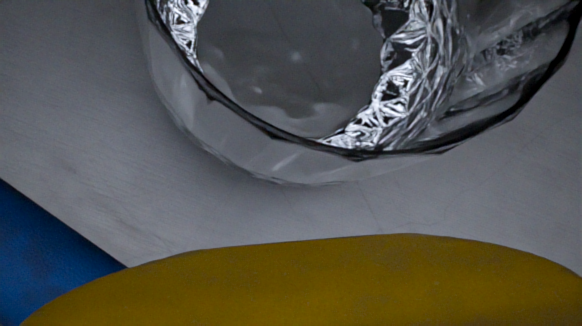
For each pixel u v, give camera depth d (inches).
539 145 13.79
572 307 7.11
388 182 13.44
